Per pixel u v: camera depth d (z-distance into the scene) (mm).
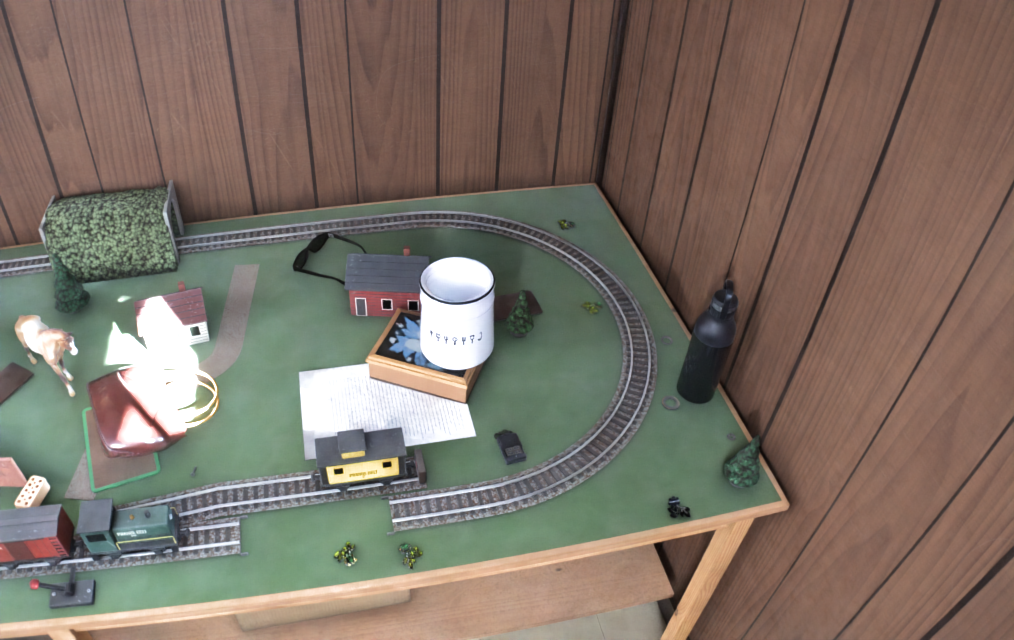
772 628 1329
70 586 1027
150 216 1552
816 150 1065
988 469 798
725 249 1378
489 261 1677
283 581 1085
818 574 1171
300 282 1605
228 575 1087
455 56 1655
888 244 939
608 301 1579
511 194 1886
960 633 853
